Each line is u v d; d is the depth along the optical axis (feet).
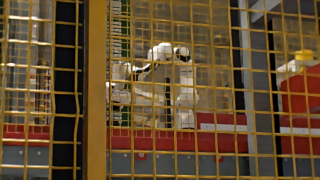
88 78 3.856
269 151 7.959
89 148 3.742
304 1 8.752
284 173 8.360
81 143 3.733
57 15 3.893
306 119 12.406
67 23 3.885
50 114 3.620
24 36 13.351
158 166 7.775
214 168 8.028
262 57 8.291
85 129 3.827
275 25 74.665
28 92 3.645
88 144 3.747
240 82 12.198
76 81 3.789
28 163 7.239
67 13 3.919
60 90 3.774
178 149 7.912
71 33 3.893
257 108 8.062
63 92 3.748
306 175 8.468
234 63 12.263
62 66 3.817
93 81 3.861
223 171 8.061
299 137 12.242
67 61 3.837
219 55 15.279
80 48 3.877
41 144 7.334
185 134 11.874
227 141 8.178
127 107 14.610
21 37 13.323
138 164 7.692
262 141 7.961
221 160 8.077
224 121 11.768
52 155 3.673
